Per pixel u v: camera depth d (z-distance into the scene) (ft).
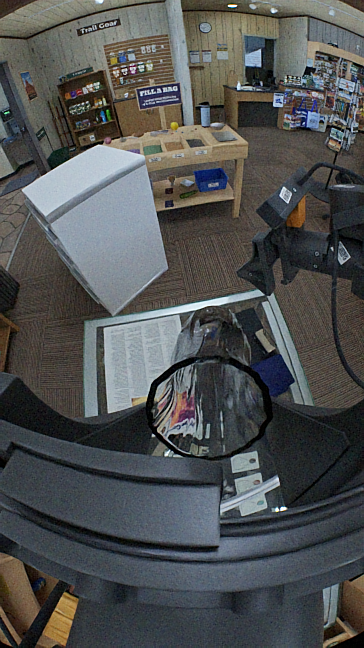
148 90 5.068
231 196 6.656
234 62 12.668
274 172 8.773
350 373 0.618
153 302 5.701
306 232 0.903
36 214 3.387
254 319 1.845
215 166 9.412
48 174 3.891
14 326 5.406
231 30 10.311
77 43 7.986
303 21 7.104
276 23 9.311
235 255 6.273
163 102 5.426
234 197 6.581
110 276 4.714
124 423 0.270
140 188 4.018
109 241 4.181
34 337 5.439
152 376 1.682
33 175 12.182
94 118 12.351
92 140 12.776
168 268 6.281
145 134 6.133
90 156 4.034
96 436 0.198
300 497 0.172
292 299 5.236
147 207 4.427
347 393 3.637
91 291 5.150
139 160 3.632
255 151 10.150
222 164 7.271
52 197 3.243
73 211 3.269
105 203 3.642
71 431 0.165
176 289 5.848
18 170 13.518
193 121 11.518
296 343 4.574
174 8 5.927
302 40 8.484
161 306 5.607
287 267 0.961
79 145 13.013
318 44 7.523
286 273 0.988
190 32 10.510
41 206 3.137
